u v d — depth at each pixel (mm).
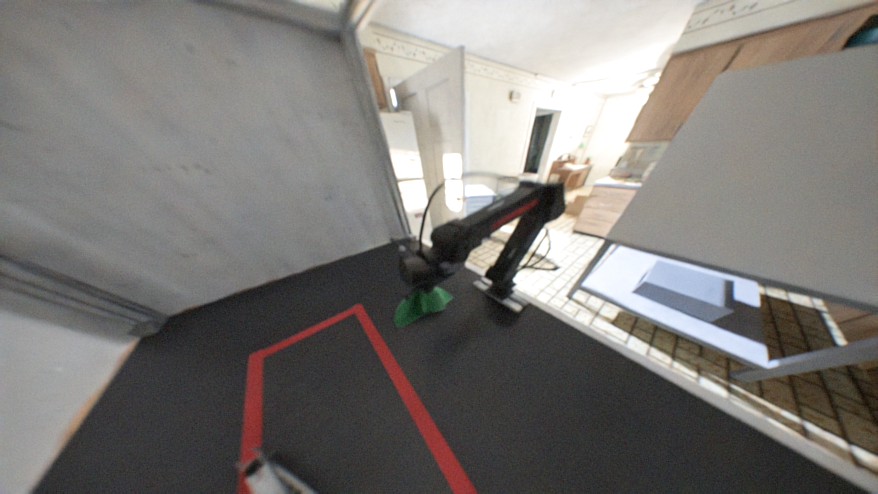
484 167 2782
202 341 495
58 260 422
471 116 2187
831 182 537
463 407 343
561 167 4187
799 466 264
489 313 530
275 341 484
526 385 369
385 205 860
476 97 2099
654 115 1679
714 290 1085
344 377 399
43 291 405
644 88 2655
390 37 1398
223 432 328
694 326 1039
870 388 905
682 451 282
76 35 321
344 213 757
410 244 938
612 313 1364
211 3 371
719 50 1323
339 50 520
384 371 405
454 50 1000
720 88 588
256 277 686
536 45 1724
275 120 513
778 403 872
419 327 501
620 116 4007
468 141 2333
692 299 1056
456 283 654
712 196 706
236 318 560
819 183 550
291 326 524
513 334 469
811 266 627
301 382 394
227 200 533
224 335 509
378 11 1194
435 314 537
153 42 362
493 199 2015
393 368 410
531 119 2853
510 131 2725
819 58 472
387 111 1635
